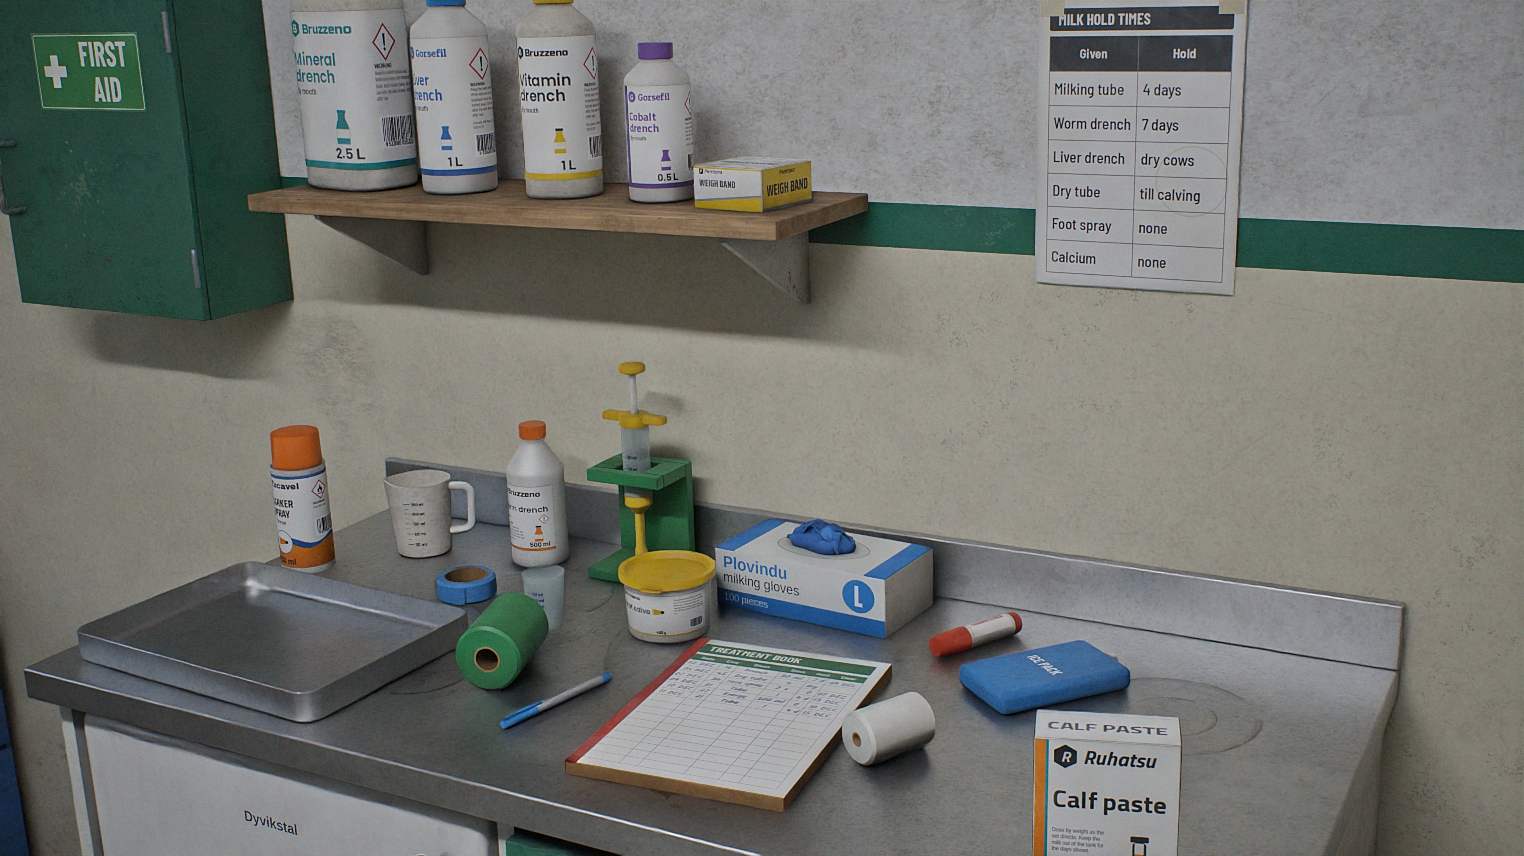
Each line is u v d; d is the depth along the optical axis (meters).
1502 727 1.653
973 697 1.643
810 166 1.769
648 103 1.771
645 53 1.776
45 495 2.669
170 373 2.455
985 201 1.775
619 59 1.949
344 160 1.968
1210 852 1.347
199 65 2.106
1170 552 1.775
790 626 1.834
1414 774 1.708
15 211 2.257
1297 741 1.531
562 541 2.042
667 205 1.788
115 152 2.160
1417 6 1.525
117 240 2.200
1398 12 1.534
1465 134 1.533
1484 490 1.604
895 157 1.812
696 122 1.920
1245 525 1.728
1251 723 1.569
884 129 1.810
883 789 1.466
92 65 2.139
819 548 1.849
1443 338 1.587
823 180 1.861
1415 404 1.615
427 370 2.213
